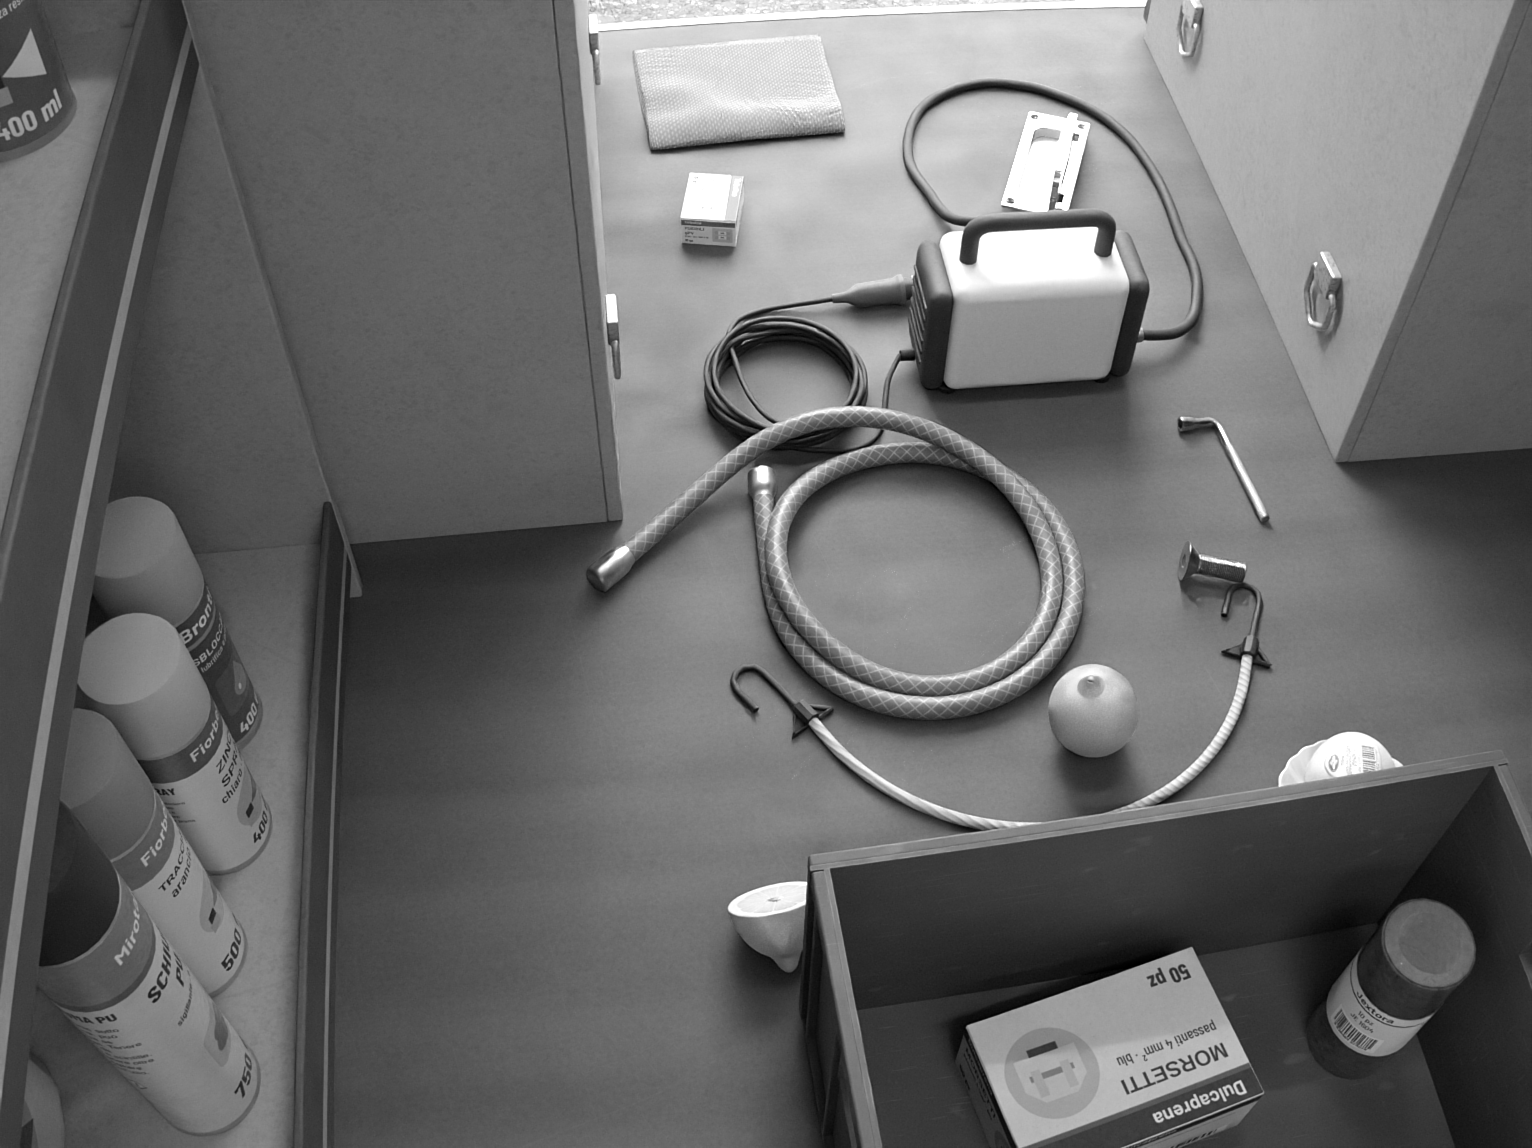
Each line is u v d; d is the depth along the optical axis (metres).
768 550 1.180
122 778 0.754
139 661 0.830
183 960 0.876
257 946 0.941
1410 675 1.157
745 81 1.568
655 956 1.019
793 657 1.151
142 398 0.992
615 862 1.059
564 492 1.199
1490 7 0.955
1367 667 1.161
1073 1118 0.883
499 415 1.124
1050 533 1.209
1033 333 1.266
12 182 0.701
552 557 1.212
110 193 0.645
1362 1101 0.949
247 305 0.943
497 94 0.908
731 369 1.333
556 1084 0.965
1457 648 1.172
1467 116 1.005
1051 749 1.116
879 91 1.570
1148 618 1.186
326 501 1.095
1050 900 0.897
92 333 0.614
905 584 1.201
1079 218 1.219
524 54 0.888
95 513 0.605
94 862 0.667
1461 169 1.036
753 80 1.569
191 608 0.914
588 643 1.165
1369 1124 0.940
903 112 1.550
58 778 0.539
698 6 3.083
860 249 1.426
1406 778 0.852
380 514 1.193
